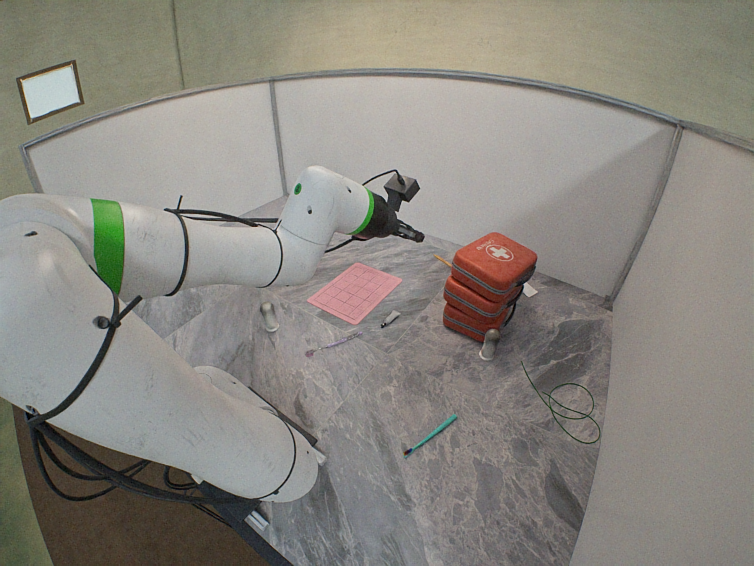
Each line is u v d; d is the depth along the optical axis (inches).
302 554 19.25
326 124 57.15
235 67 64.19
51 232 5.85
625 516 14.42
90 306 5.46
